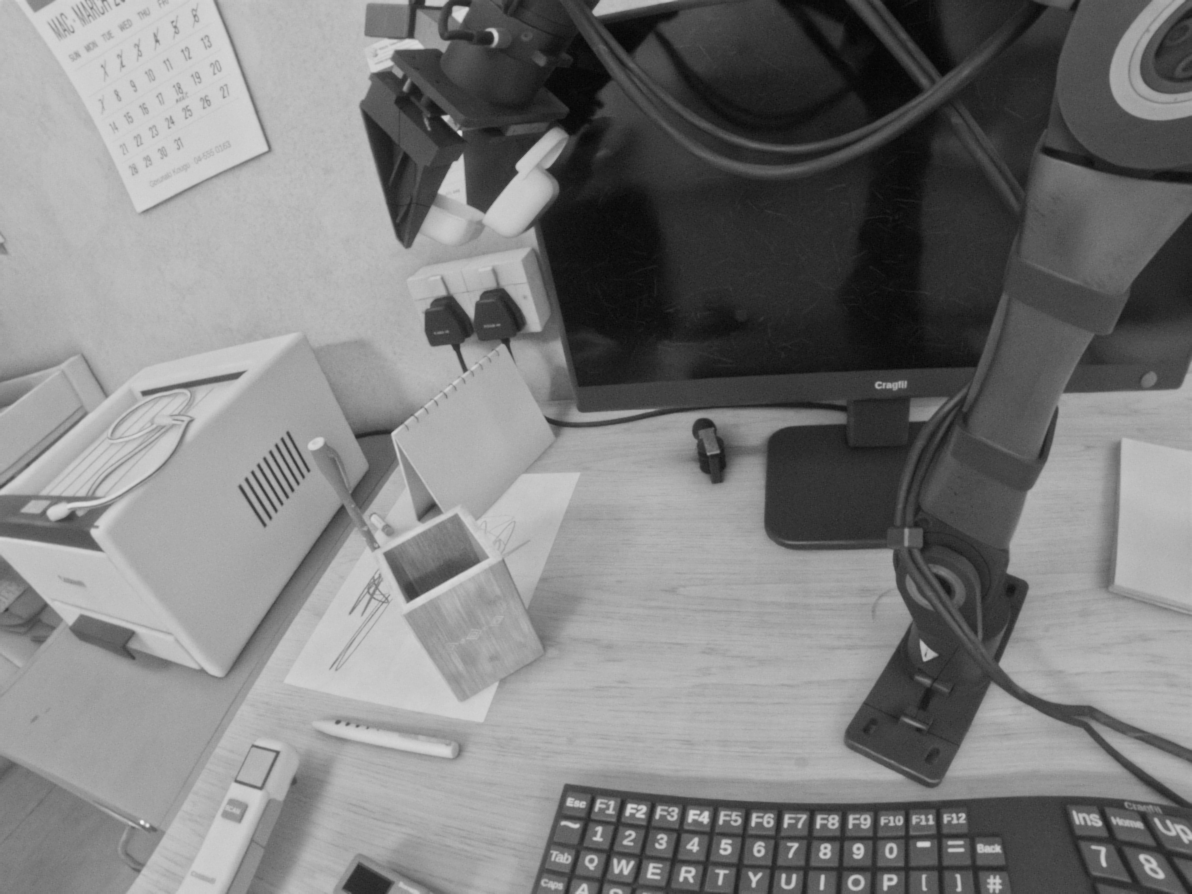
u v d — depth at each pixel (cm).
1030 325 21.3
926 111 23.0
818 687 40.8
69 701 58.5
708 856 31.4
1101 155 15.4
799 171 27.2
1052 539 44.0
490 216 37.7
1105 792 28.2
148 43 59.5
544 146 36.1
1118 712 31.3
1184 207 15.5
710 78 38.2
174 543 53.0
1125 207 16.4
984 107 33.5
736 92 38.3
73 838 117.0
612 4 49.9
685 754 39.4
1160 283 35.4
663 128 28.5
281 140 65.9
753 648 44.9
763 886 28.8
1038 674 35.5
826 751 36.8
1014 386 23.3
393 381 85.7
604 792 36.4
